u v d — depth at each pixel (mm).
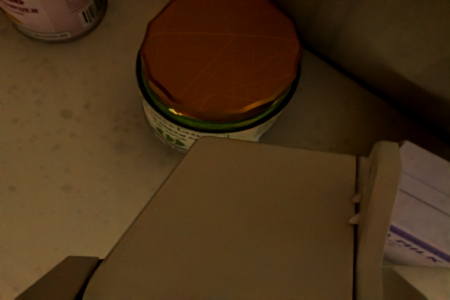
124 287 72
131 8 398
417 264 337
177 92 275
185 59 277
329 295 71
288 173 104
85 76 392
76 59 394
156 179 384
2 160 386
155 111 304
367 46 349
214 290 71
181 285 72
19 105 390
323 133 387
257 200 93
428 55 317
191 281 72
